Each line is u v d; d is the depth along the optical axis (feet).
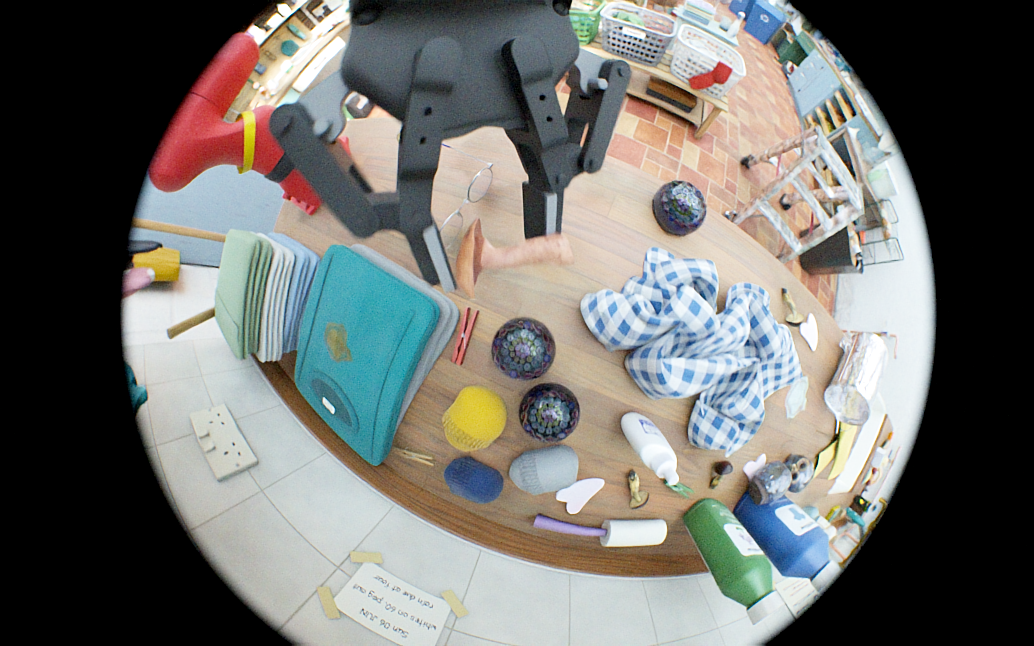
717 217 0.870
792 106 2.774
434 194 1.013
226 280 0.653
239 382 0.771
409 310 0.850
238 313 0.632
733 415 0.670
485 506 1.016
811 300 0.786
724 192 3.502
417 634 0.242
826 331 0.762
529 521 0.992
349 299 0.879
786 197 2.983
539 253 0.365
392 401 0.873
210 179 0.806
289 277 0.927
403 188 0.221
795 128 2.902
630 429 0.779
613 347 0.865
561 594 0.620
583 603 0.567
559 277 0.959
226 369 0.734
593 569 0.787
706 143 3.493
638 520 0.890
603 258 0.938
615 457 0.942
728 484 0.863
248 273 0.648
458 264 0.341
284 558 0.232
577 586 0.680
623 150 3.731
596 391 0.950
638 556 0.899
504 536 0.922
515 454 0.991
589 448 0.955
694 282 0.816
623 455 0.938
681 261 0.791
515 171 0.970
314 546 0.385
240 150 0.379
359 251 0.982
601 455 0.949
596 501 0.953
